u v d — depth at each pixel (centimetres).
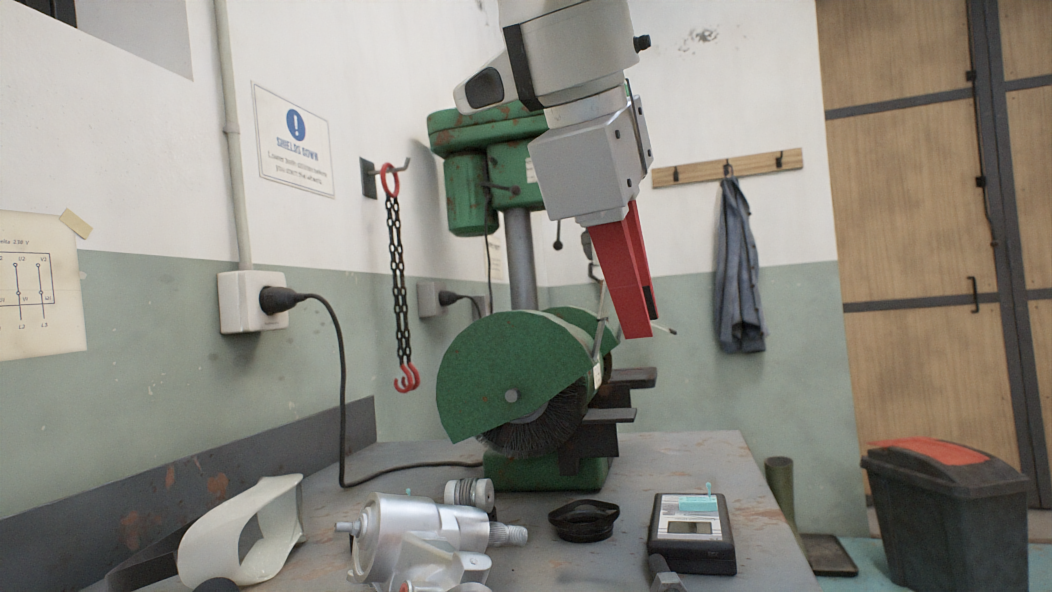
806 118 274.3
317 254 107.2
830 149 307.7
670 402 286.9
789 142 275.8
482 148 152.9
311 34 112.8
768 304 277.2
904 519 219.7
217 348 82.5
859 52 305.2
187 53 83.6
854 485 268.8
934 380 296.5
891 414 300.6
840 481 270.0
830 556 251.2
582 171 40.1
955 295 294.2
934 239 296.9
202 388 79.5
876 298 302.4
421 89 162.4
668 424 287.1
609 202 40.5
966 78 293.8
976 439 292.5
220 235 85.0
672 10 288.3
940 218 296.5
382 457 101.6
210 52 87.1
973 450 212.6
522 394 65.7
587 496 71.6
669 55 288.4
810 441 272.9
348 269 116.9
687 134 286.1
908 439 231.2
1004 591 198.8
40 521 56.2
